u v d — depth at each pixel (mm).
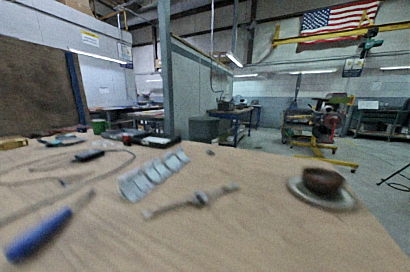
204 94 2981
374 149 3612
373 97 4622
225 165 582
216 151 734
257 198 392
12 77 1010
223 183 459
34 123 1131
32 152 700
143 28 7729
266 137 4639
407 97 4324
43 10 2621
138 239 276
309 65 5099
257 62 5877
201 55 2669
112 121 3533
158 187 436
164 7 1748
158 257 245
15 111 1041
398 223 1459
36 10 2562
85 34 3224
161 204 367
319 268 231
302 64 5174
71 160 582
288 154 3240
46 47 1135
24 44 1038
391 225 1435
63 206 357
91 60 3391
